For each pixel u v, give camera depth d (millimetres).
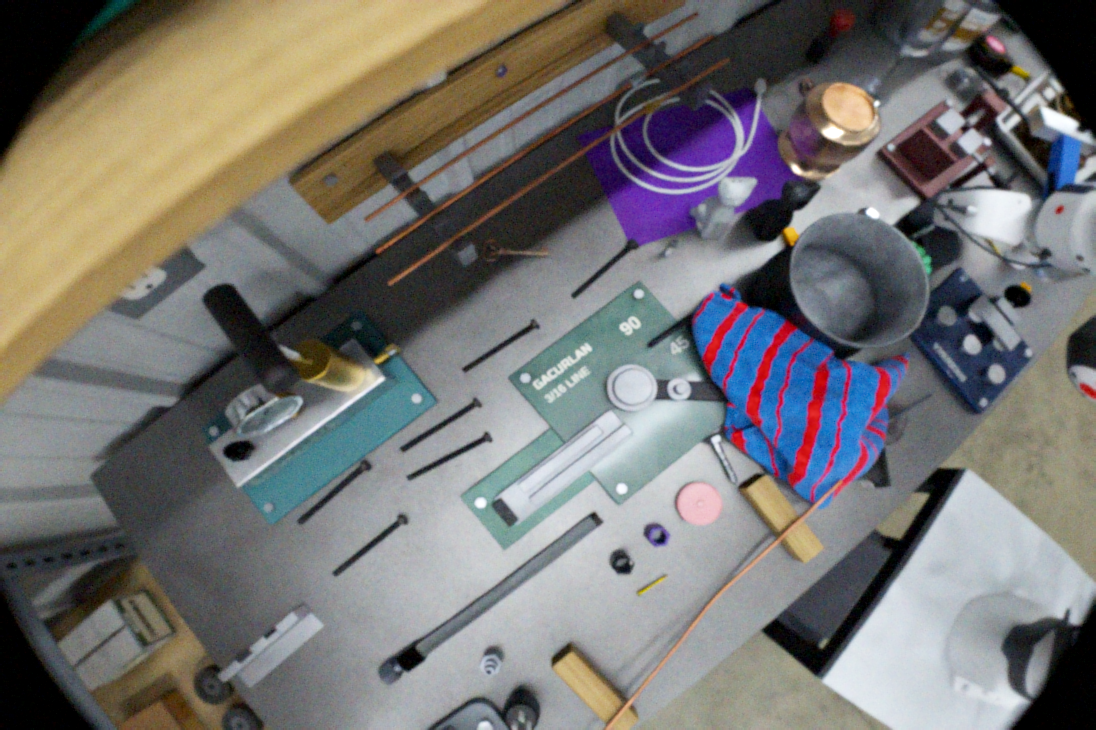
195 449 578
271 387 338
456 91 447
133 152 131
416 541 566
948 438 591
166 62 136
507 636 550
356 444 570
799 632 1209
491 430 586
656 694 541
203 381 630
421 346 601
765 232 607
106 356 464
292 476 563
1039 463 1499
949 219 479
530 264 619
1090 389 395
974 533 667
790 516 547
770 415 539
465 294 612
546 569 563
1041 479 1491
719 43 676
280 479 563
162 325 489
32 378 385
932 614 648
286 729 528
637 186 636
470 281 615
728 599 559
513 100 514
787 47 677
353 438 571
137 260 138
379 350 588
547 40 462
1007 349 581
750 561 566
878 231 503
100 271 131
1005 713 620
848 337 583
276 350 345
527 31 446
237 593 552
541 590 559
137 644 796
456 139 511
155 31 139
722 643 551
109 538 761
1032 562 659
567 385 586
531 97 578
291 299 615
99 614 802
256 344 339
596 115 653
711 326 552
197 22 139
